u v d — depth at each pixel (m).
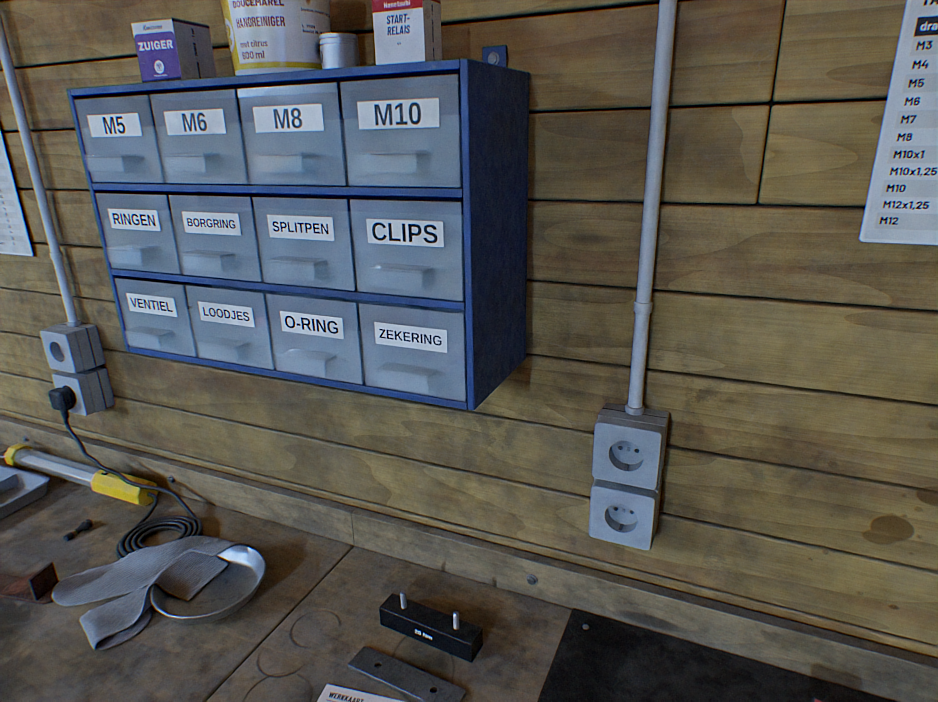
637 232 0.666
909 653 0.684
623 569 0.815
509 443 0.825
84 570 0.940
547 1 0.627
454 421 0.851
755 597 0.749
